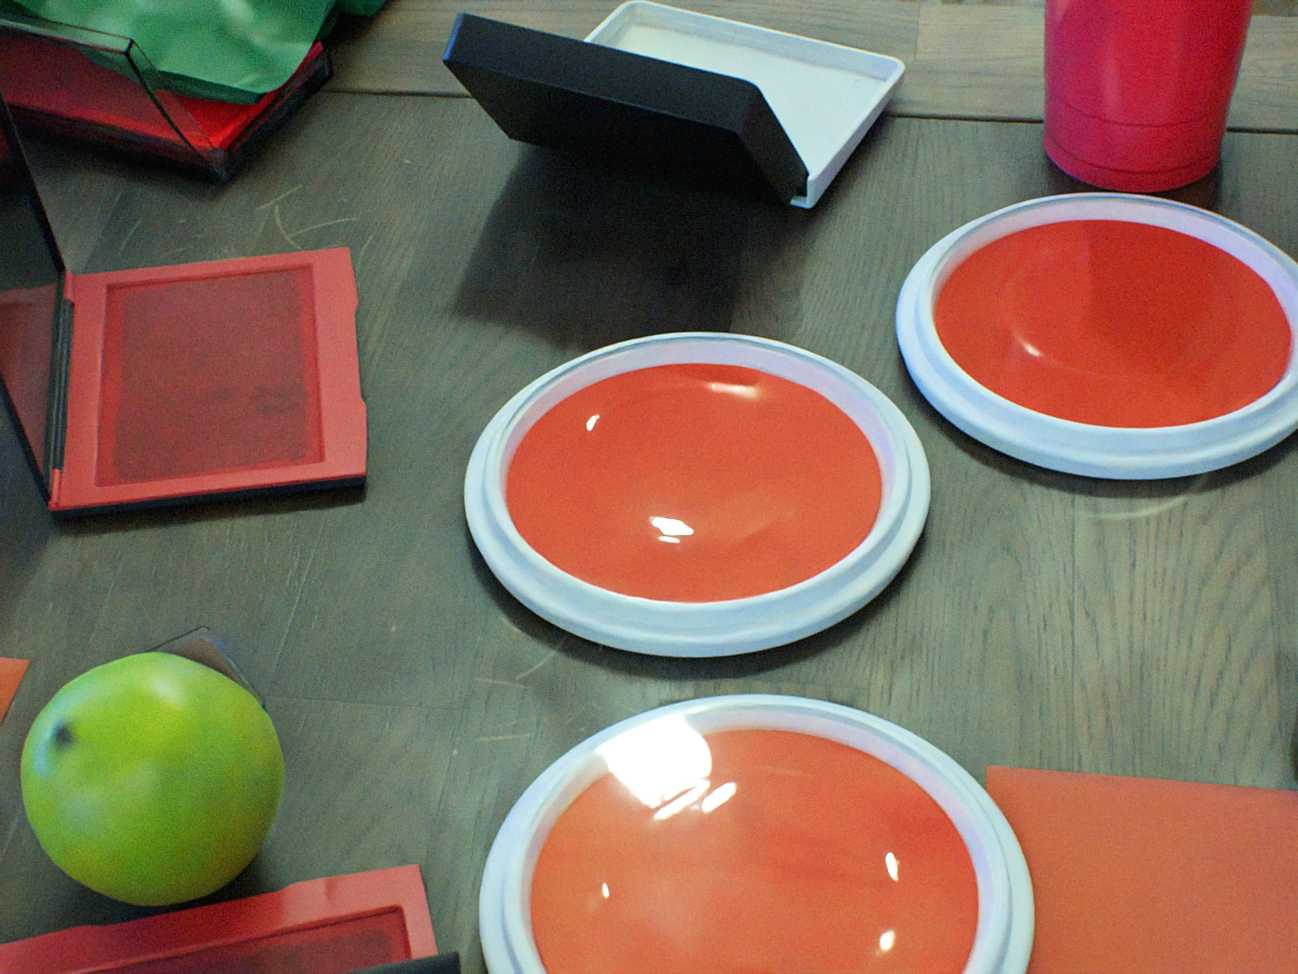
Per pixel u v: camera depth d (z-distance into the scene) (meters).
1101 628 0.753
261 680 0.749
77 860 0.645
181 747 0.641
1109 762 0.713
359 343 0.870
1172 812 0.698
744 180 0.884
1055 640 0.750
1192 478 0.803
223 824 0.649
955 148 0.948
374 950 0.664
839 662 0.746
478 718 0.734
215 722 0.649
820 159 0.940
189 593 0.778
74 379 0.847
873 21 1.020
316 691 0.745
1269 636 0.748
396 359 0.863
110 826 0.638
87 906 0.686
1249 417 0.802
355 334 0.861
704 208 0.924
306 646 0.759
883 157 0.945
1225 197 0.918
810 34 1.014
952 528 0.789
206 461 0.815
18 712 0.742
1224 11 0.870
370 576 0.781
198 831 0.644
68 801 0.640
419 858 0.695
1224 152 0.940
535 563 0.760
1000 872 0.664
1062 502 0.796
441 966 0.534
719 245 0.906
